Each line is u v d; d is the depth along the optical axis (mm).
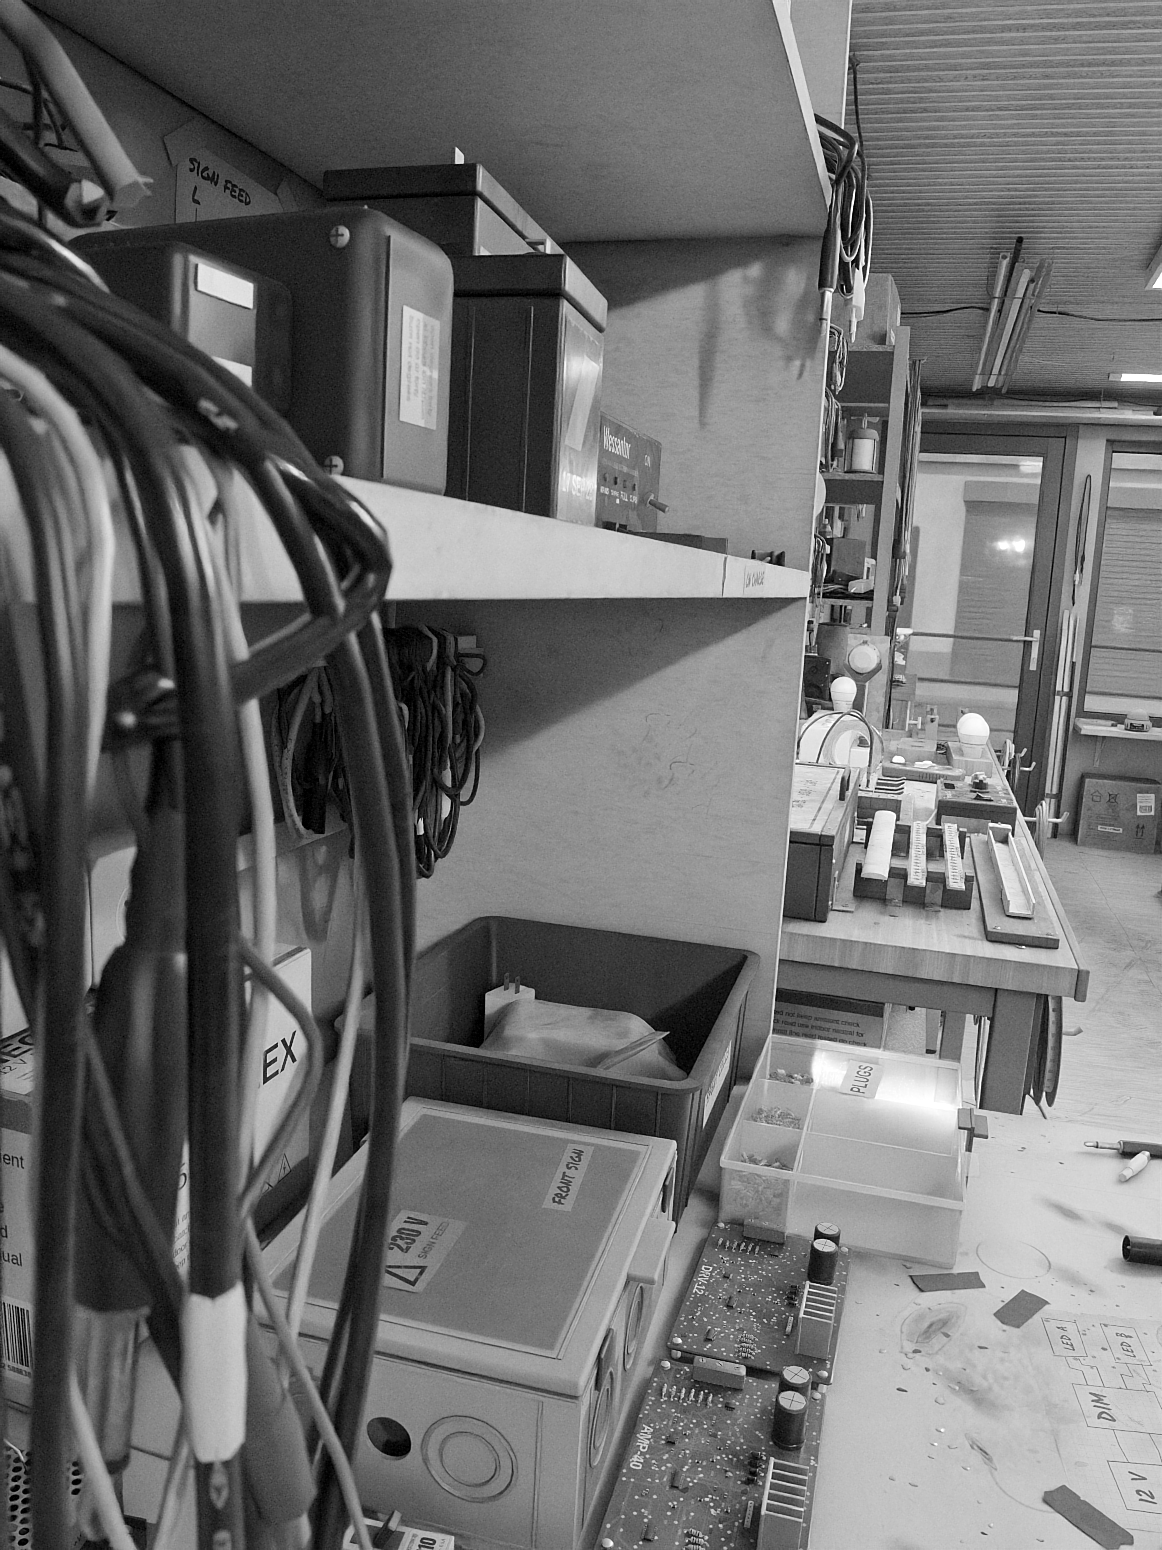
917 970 1190
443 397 327
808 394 974
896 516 3906
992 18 2061
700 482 1011
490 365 397
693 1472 578
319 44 634
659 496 1023
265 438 141
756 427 990
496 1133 745
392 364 300
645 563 416
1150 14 1989
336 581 149
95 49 646
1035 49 2169
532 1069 785
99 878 677
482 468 403
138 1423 600
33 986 115
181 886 136
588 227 962
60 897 95
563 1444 518
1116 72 2232
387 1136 185
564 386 397
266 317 284
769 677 1020
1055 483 5978
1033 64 2233
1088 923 4503
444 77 673
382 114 734
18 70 594
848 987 1247
